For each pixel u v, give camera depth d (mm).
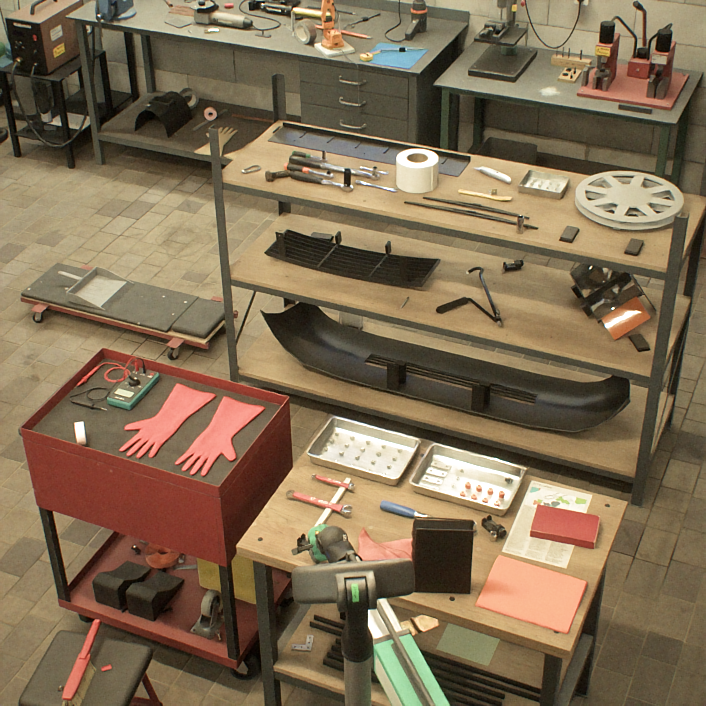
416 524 3198
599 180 4581
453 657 3765
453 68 6134
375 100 6133
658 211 4441
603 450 4765
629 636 4210
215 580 4190
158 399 3908
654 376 4376
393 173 4710
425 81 6185
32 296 5794
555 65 6140
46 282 5884
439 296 4800
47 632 4267
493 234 4341
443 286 4857
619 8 6053
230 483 3580
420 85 6130
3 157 7200
